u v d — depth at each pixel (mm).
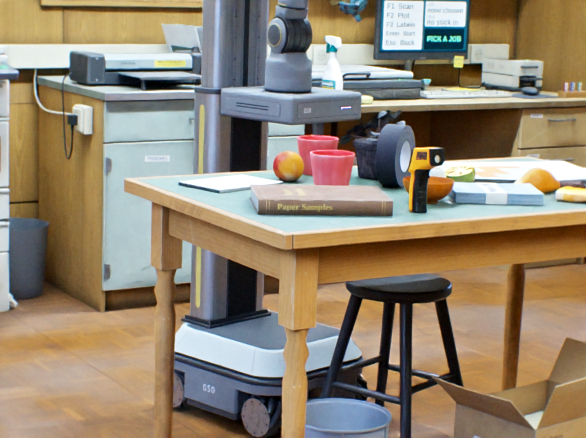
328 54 6293
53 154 5560
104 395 4279
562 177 3739
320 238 2943
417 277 3980
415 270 3167
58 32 5681
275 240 2925
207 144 4066
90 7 5734
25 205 5735
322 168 3389
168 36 5831
